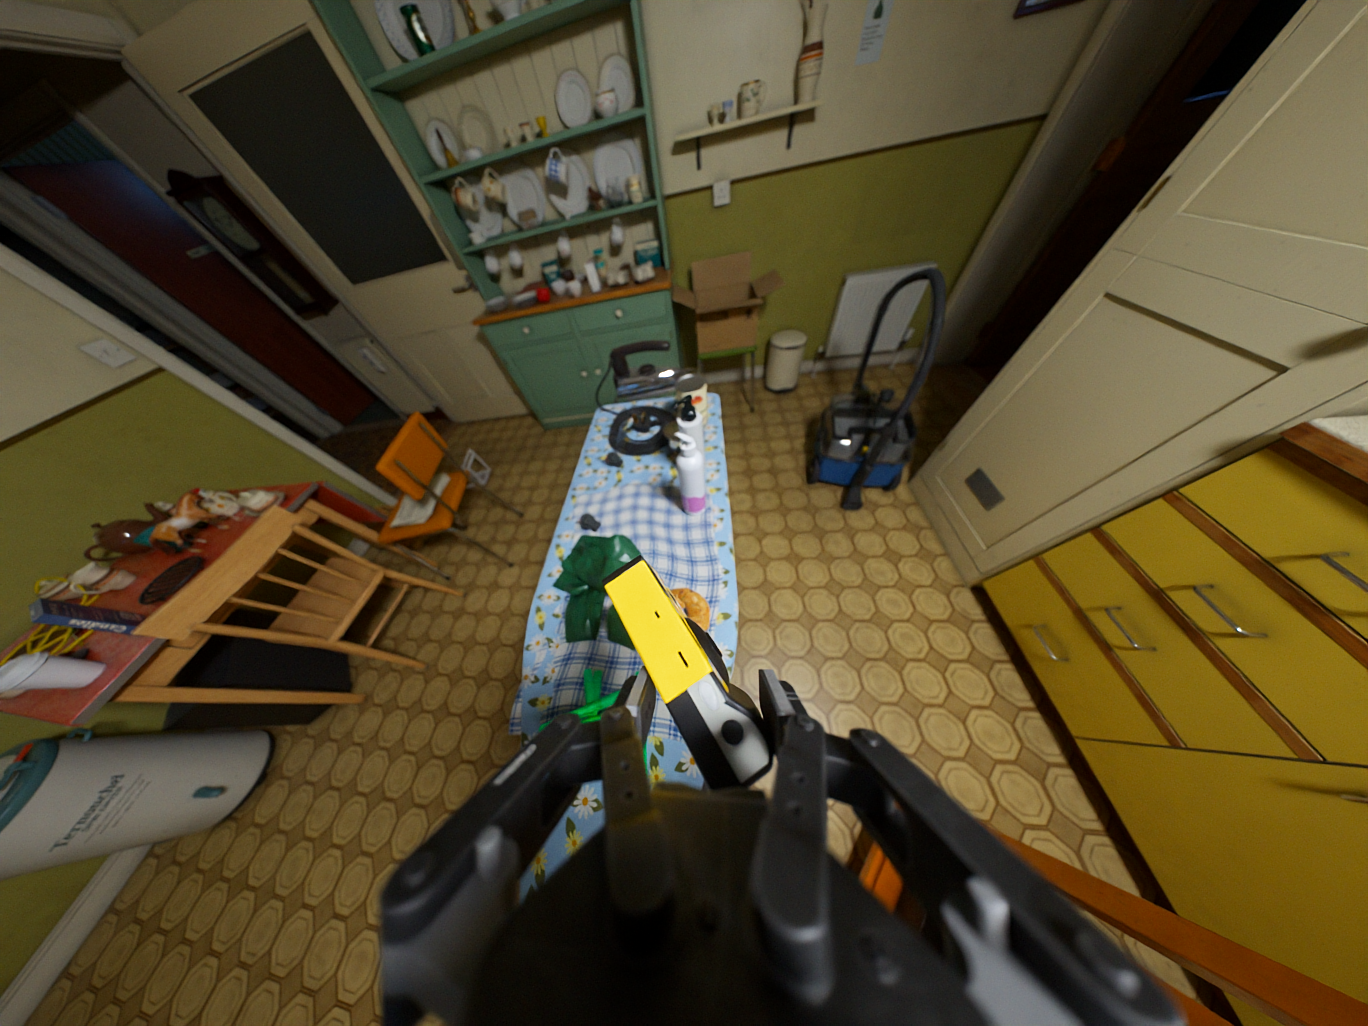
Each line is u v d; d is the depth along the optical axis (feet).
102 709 3.335
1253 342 1.635
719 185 4.651
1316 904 1.462
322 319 6.861
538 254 5.567
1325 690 1.438
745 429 6.440
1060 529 2.693
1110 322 2.273
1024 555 3.038
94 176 5.832
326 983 2.645
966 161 4.305
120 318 9.934
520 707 1.333
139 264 6.353
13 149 4.644
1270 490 1.578
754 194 4.787
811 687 3.460
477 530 5.997
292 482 5.144
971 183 4.490
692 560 1.622
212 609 2.410
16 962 2.776
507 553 5.495
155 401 3.797
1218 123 1.687
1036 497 2.914
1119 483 2.264
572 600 1.560
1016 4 3.255
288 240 5.276
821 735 0.296
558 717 0.339
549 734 0.310
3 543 2.869
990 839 0.189
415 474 3.613
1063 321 2.571
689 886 0.174
